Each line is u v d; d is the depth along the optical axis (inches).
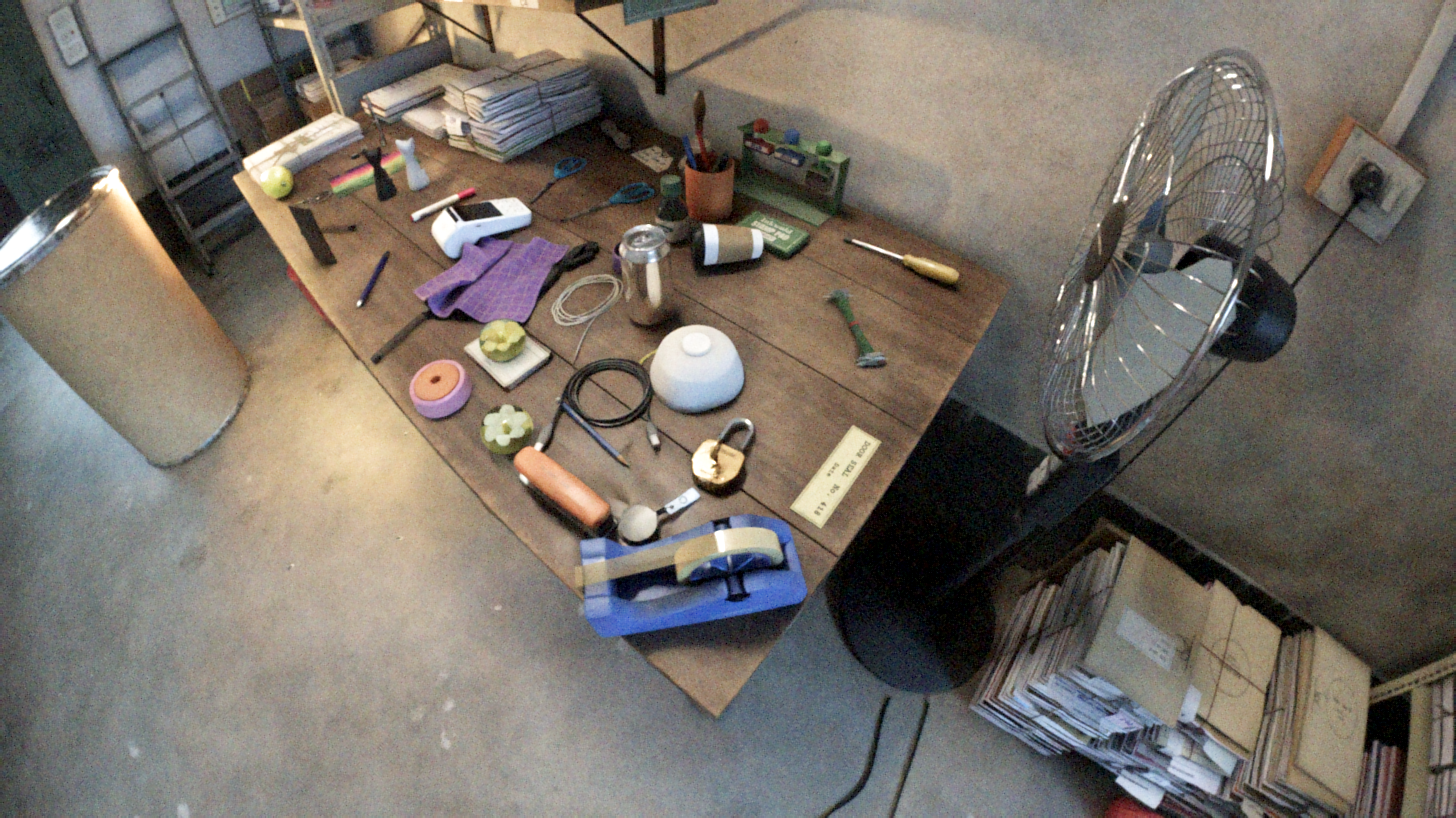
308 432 57.43
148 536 45.39
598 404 25.08
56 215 31.38
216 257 82.22
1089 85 22.70
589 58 44.98
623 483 22.44
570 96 42.43
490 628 44.98
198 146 75.30
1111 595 30.96
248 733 34.73
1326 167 15.34
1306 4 12.70
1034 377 36.65
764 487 22.58
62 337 33.39
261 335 68.13
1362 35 11.43
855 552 51.54
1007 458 43.17
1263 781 22.95
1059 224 28.77
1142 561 32.33
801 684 43.30
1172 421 28.05
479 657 43.15
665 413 24.89
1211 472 30.02
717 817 35.96
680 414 24.89
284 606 43.51
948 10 24.95
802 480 22.86
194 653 38.26
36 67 37.02
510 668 42.81
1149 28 18.80
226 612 41.85
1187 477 31.69
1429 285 14.06
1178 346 12.75
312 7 41.73
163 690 34.83
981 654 43.95
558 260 31.66
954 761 38.62
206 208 83.08
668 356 24.31
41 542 40.79
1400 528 19.90
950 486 50.35
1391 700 23.46
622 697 42.01
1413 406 17.04
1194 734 26.90
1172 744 27.76
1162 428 31.29
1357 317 18.15
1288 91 15.67
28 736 24.84
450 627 44.63
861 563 49.87
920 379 26.81
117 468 50.59
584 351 27.23
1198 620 29.07
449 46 55.72
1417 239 13.75
